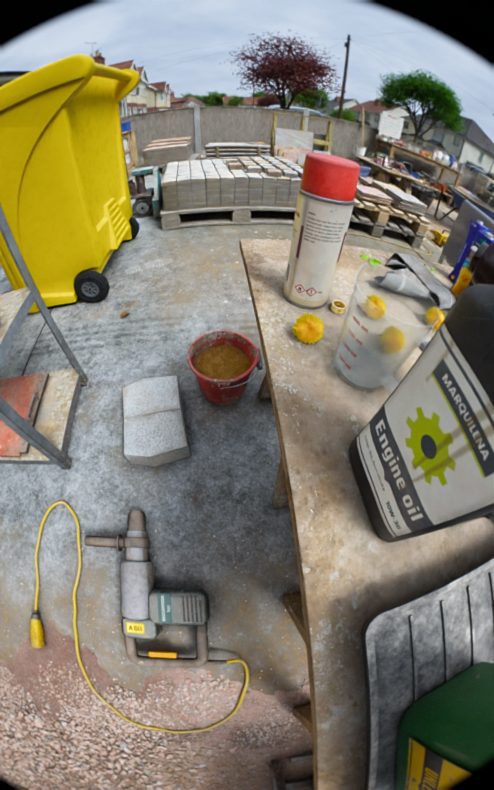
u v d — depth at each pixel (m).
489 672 0.101
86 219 0.973
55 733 0.370
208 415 1.025
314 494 0.250
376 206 1.739
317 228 0.273
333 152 3.531
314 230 0.277
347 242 1.805
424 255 1.866
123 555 0.769
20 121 0.448
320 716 0.139
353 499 0.247
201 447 0.962
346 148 3.418
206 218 1.942
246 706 0.525
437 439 0.141
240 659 0.597
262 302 0.384
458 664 0.142
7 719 0.340
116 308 1.337
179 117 2.907
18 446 0.841
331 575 0.212
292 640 0.645
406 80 7.038
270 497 0.878
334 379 0.317
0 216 0.439
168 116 2.857
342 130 3.089
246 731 0.469
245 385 0.995
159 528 0.820
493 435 0.099
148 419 0.910
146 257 1.606
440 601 0.185
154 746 0.415
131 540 0.715
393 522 0.196
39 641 0.555
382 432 0.201
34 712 0.402
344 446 0.275
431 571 0.205
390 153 2.908
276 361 0.328
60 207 0.885
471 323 0.103
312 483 0.255
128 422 0.903
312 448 0.273
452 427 0.128
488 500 0.105
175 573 0.751
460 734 0.052
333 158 0.210
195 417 1.020
